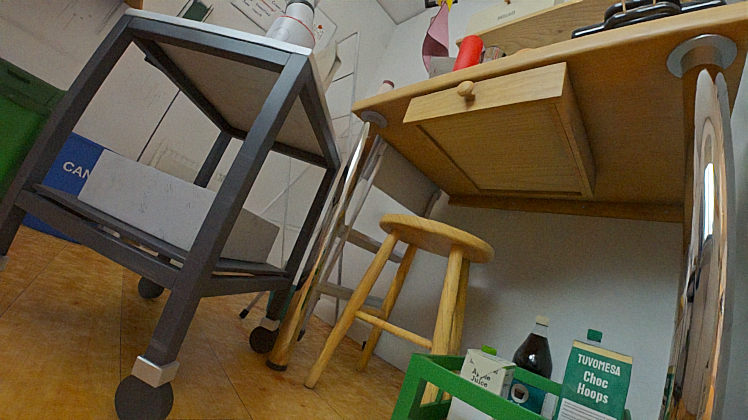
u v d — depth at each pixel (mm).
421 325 1057
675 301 617
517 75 497
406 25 2208
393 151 993
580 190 661
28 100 773
